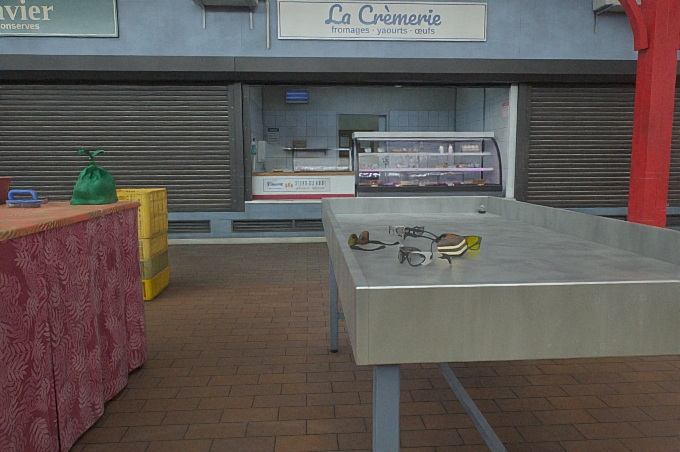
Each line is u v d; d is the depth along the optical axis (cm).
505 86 703.4
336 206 291.1
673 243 146.0
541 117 712.5
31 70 633.6
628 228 166.4
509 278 129.0
